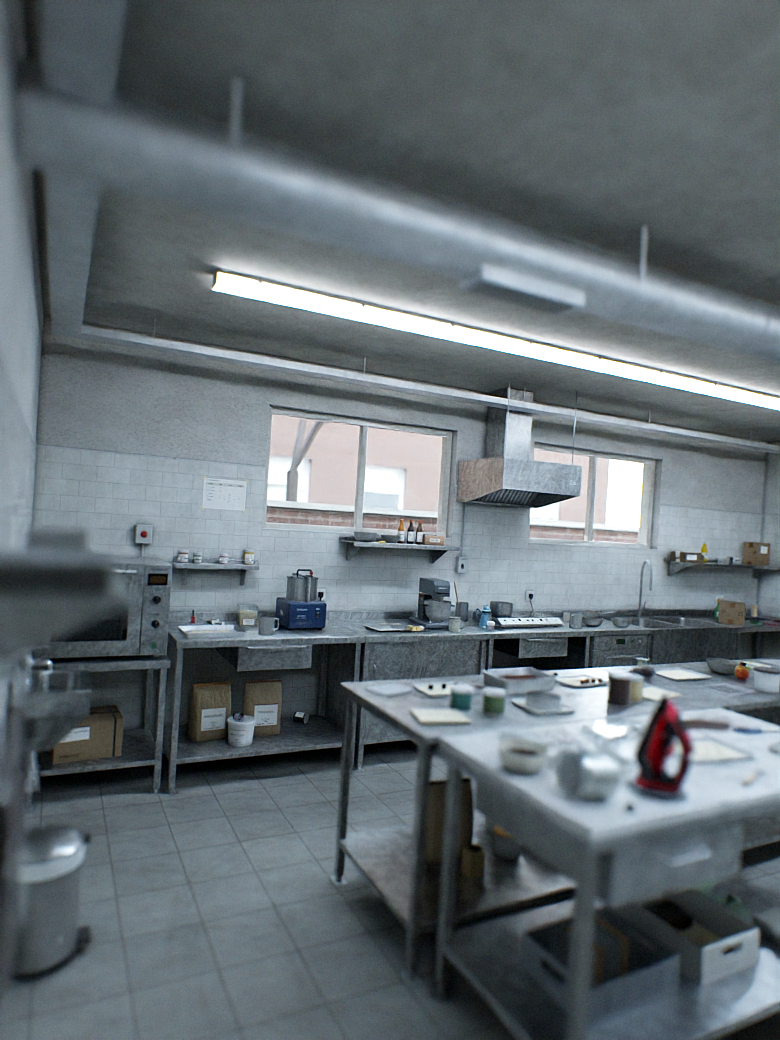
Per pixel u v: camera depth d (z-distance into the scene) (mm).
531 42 1544
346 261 2919
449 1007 2263
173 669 4455
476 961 2208
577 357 4088
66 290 3000
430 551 5334
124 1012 2150
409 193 1991
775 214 2272
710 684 3504
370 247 2019
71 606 1131
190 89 1795
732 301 2646
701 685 3466
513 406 5124
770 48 1517
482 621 5030
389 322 3535
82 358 4157
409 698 2844
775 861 3461
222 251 2894
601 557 6170
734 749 2393
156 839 3288
